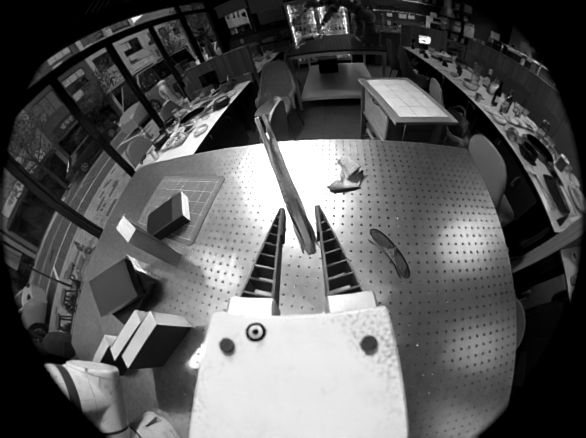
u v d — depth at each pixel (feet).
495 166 1.615
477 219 1.248
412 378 0.797
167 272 1.702
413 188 1.603
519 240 2.875
